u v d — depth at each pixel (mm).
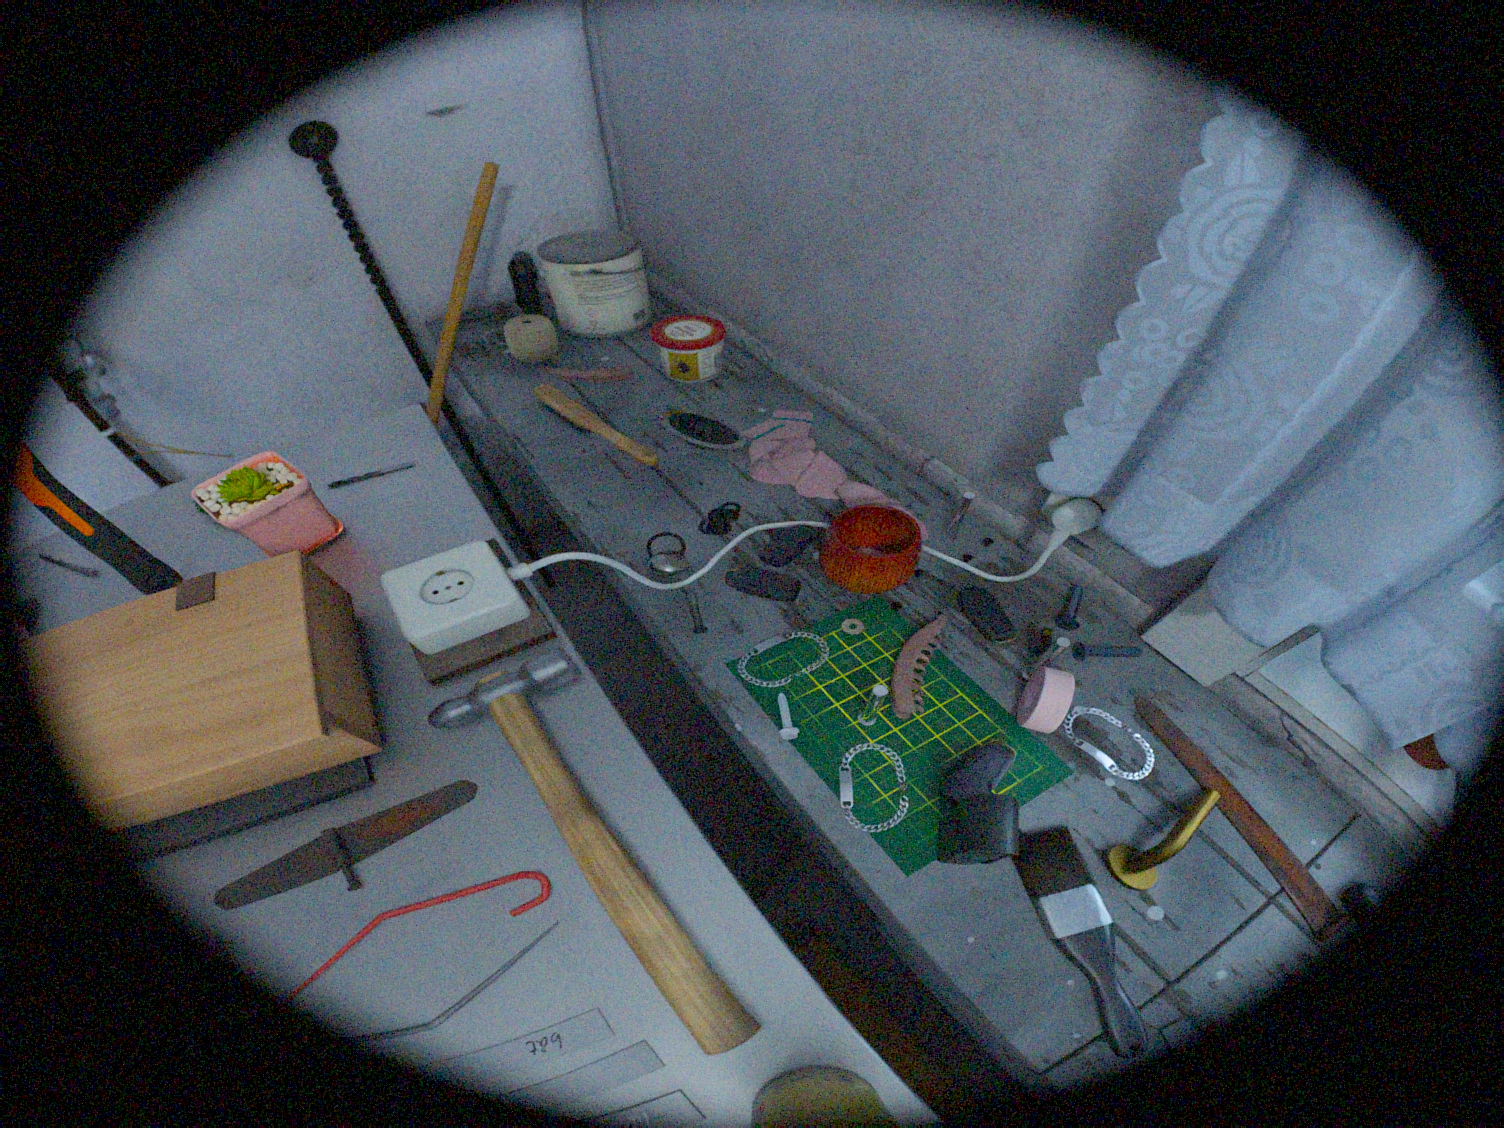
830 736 559
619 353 1009
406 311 1075
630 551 714
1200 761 534
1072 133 406
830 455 831
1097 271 463
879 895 468
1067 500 584
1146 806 512
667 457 828
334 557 535
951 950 438
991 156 472
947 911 458
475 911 344
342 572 523
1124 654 607
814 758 545
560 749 417
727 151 746
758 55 595
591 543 724
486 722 430
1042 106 409
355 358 1096
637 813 388
